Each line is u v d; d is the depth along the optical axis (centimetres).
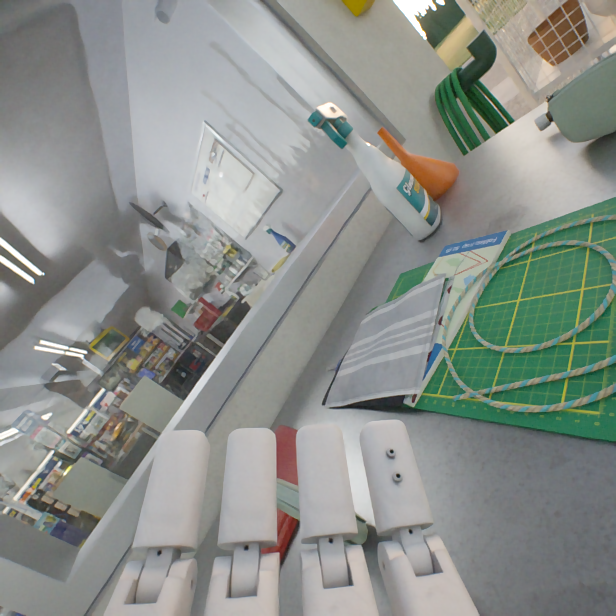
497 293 28.3
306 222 206.0
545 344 20.6
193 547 6.7
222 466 48.9
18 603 35.6
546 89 123.7
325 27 79.4
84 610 38.7
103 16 132.3
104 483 69.5
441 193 56.8
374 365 35.4
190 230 293.7
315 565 6.2
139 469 49.9
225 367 54.4
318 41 77.0
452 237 43.3
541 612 12.7
